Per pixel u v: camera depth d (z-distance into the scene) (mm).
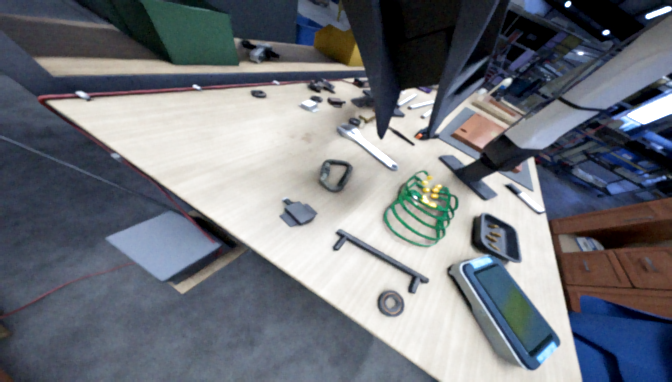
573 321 591
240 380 658
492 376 197
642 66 198
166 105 290
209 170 242
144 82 301
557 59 10363
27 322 591
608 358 466
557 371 223
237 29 1322
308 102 416
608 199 3598
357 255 234
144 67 302
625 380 415
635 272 1107
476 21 94
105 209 847
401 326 198
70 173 893
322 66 589
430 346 195
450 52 107
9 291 617
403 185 360
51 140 959
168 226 326
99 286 691
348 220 264
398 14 128
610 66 219
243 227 210
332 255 223
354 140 399
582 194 3267
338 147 369
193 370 638
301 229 232
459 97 145
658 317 542
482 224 325
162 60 330
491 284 238
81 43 289
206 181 231
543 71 10942
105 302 671
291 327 798
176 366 632
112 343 619
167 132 258
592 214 1596
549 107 279
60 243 729
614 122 4160
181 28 301
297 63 535
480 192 423
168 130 261
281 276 909
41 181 835
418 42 130
